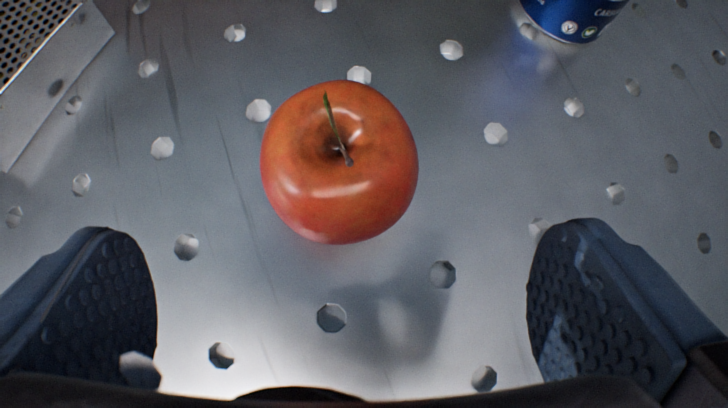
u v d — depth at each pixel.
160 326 0.172
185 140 0.195
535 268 0.098
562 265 0.083
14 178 0.186
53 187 0.186
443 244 0.188
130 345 0.081
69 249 0.069
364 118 0.142
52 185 0.186
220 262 0.181
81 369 0.061
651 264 0.066
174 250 0.182
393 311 0.179
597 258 0.070
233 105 0.201
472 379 0.184
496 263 0.186
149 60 0.208
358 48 0.212
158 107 0.200
